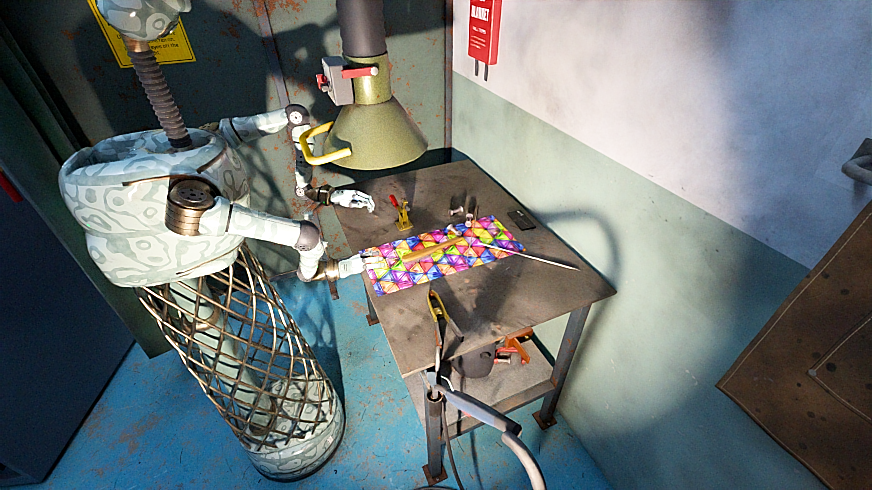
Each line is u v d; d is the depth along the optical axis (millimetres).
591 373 1430
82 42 1268
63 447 1599
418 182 1698
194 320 1007
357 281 2414
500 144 1607
